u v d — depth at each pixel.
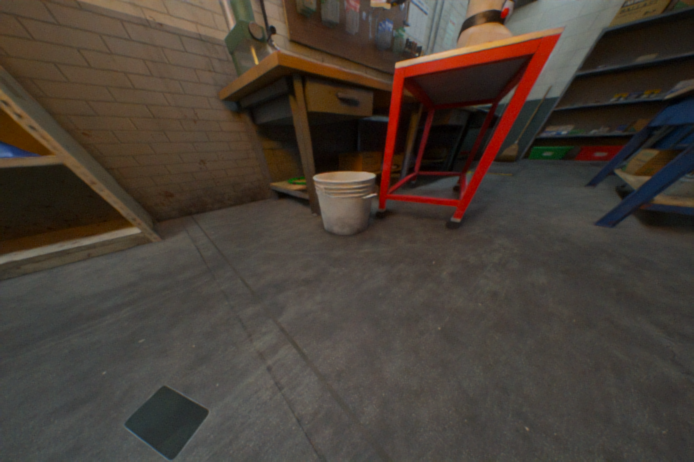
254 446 0.290
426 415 0.316
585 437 0.287
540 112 2.961
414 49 1.831
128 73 0.854
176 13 0.857
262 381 0.370
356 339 0.443
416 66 0.624
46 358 0.427
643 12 1.928
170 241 0.949
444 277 0.631
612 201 1.277
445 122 1.750
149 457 0.284
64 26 0.709
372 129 1.973
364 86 0.919
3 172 0.771
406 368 0.383
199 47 0.953
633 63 2.087
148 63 0.876
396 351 0.414
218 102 1.108
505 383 0.354
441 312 0.504
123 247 0.879
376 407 0.328
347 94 0.866
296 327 0.477
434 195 1.567
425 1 1.684
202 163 1.208
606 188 1.584
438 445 0.285
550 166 2.819
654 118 1.301
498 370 0.374
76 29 0.726
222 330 0.477
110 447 0.295
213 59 1.006
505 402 0.328
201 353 0.425
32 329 0.499
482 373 0.370
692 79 2.093
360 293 0.577
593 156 2.644
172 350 0.434
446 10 1.897
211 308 0.543
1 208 0.810
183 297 0.588
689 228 0.888
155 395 0.355
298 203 1.488
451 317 0.489
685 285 0.562
